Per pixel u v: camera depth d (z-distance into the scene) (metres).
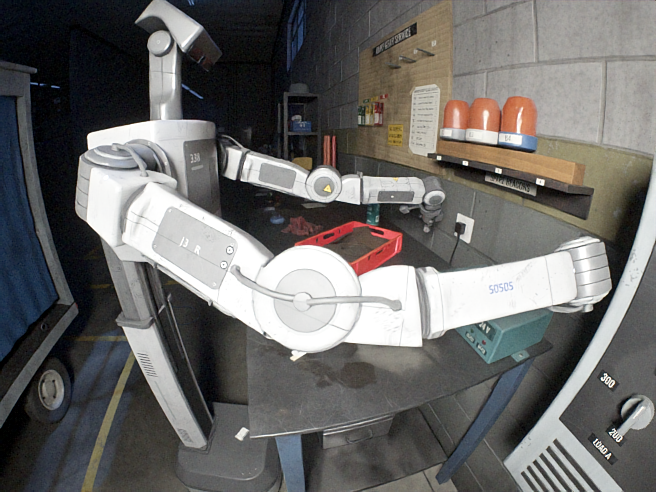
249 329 0.651
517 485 0.563
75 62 4.693
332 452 0.942
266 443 0.919
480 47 0.674
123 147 0.301
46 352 0.937
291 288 0.229
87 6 3.610
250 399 0.459
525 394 0.619
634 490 0.129
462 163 0.702
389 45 1.190
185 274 0.261
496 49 0.616
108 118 7.045
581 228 0.474
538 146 0.565
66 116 5.249
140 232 0.273
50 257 1.102
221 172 0.686
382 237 1.139
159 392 0.706
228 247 0.255
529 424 0.582
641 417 0.153
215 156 0.593
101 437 0.977
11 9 2.335
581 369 0.269
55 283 1.173
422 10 0.898
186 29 0.361
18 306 0.831
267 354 0.575
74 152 5.590
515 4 0.492
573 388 0.276
